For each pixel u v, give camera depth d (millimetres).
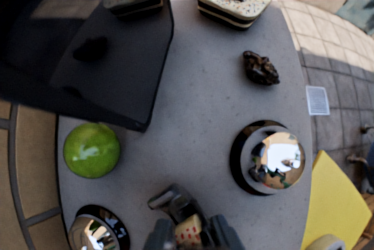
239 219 146
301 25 893
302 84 160
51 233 126
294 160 103
